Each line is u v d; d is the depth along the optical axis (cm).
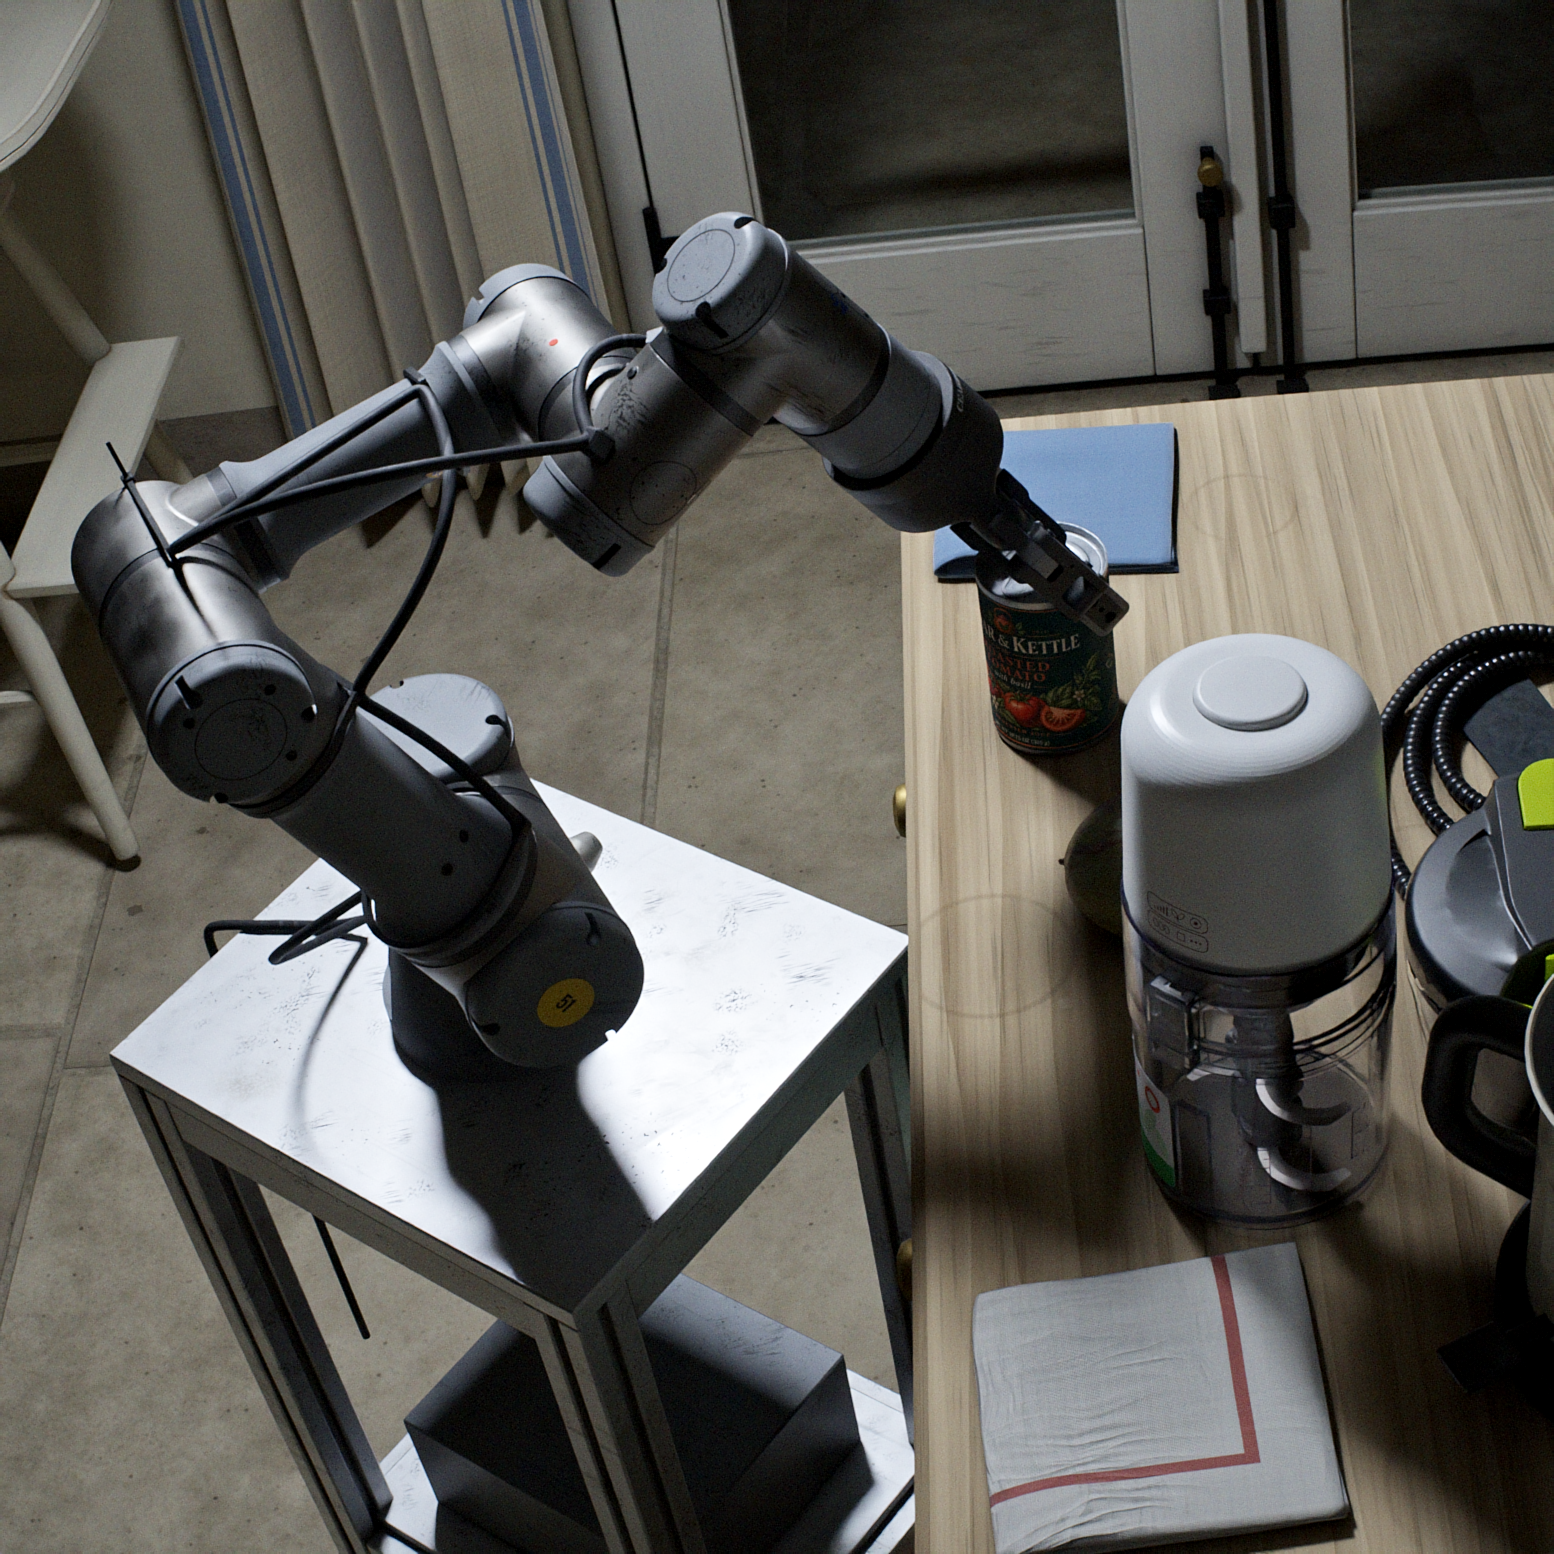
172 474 292.5
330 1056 158.8
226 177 275.2
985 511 133.4
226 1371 221.6
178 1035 161.6
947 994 134.9
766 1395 183.2
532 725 277.1
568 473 125.0
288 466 127.5
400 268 284.5
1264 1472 111.3
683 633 284.6
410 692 149.2
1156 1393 115.3
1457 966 118.7
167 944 260.5
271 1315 174.9
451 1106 154.8
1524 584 151.8
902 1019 162.9
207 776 122.0
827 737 269.9
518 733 276.5
